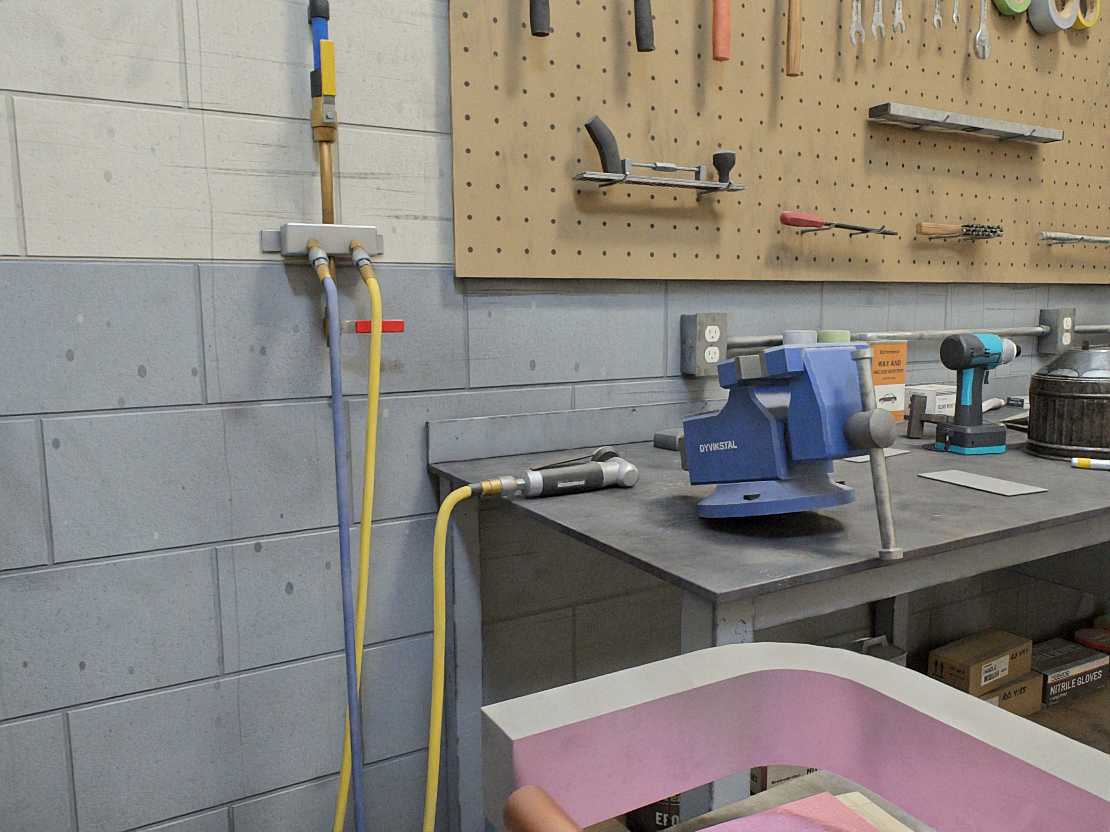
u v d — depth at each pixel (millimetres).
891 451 1411
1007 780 264
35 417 1086
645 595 1608
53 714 1134
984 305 2019
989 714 288
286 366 1234
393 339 1309
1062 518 986
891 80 1746
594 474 1128
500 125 1330
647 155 1471
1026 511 1007
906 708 295
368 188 1265
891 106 1670
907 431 1558
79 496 1121
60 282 1084
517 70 1334
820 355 858
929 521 965
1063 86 2035
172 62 1119
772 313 1689
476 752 1386
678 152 1503
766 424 901
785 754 330
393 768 1389
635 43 1435
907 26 1751
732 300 1634
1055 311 2094
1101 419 1293
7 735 1110
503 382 1411
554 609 1510
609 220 1448
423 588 1380
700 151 1526
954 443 1408
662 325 1559
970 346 1373
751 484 908
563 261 1412
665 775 307
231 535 1222
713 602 737
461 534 1329
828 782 379
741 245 1597
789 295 1706
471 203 1320
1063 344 2110
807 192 1665
